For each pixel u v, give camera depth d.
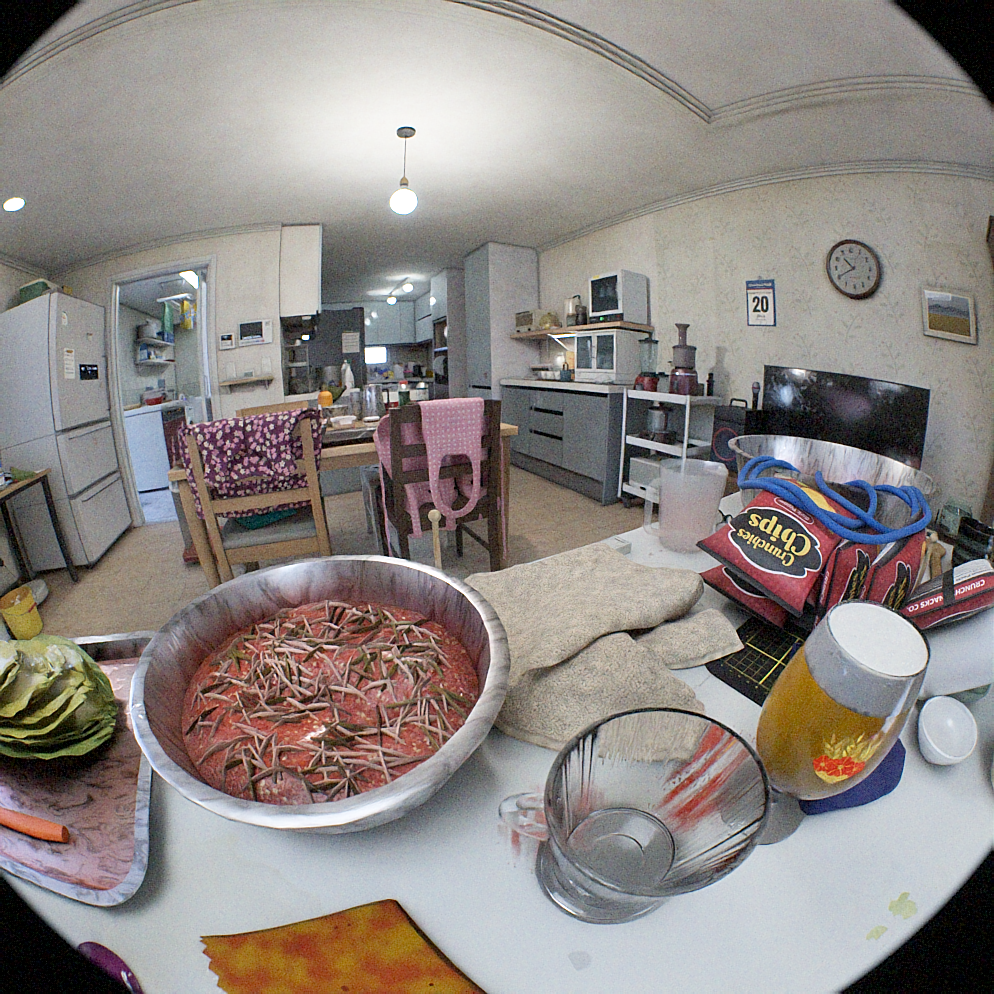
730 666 0.265
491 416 1.452
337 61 0.756
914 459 0.991
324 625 0.274
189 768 0.120
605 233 2.714
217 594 0.250
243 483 1.124
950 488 0.879
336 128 1.241
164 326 3.079
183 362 5.070
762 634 0.294
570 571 0.383
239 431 1.012
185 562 1.785
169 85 0.510
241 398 2.533
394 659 0.225
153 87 0.469
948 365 0.804
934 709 0.112
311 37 0.580
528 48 0.780
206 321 2.307
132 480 2.254
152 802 0.121
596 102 1.107
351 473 3.109
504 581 0.406
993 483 0.584
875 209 0.885
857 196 0.944
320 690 0.207
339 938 0.075
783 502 0.299
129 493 2.211
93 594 1.341
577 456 2.886
